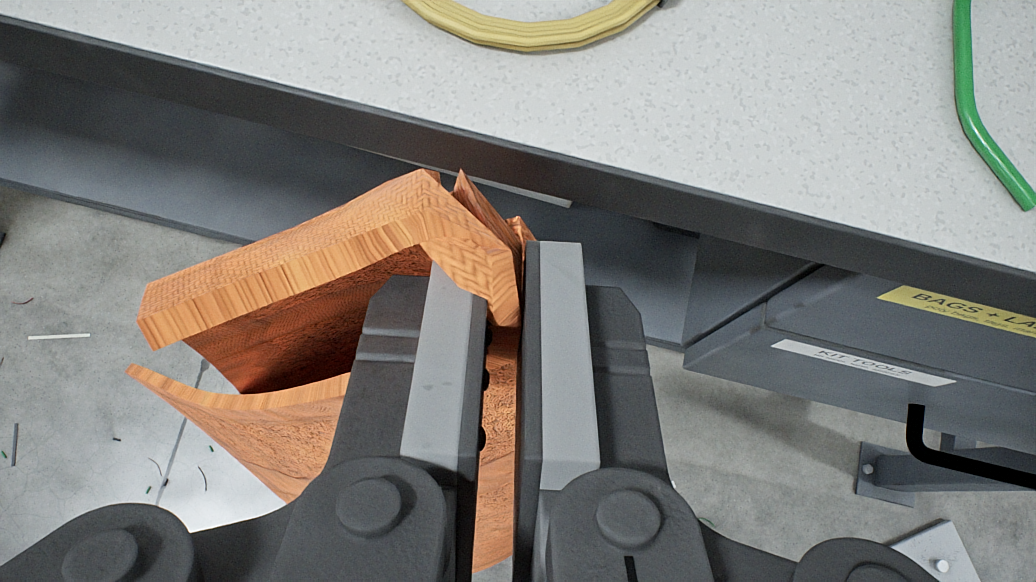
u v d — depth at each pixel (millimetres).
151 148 1020
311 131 320
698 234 1030
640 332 90
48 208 1191
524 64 301
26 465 1099
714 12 314
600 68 303
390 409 78
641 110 300
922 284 327
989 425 578
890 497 1184
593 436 71
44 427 1113
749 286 506
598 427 78
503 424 167
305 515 62
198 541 65
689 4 314
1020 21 326
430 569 59
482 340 81
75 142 1013
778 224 303
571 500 64
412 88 295
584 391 76
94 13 291
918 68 316
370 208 92
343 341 189
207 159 1022
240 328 136
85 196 997
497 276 86
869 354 477
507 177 319
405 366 83
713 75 307
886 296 376
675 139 299
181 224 1008
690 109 302
